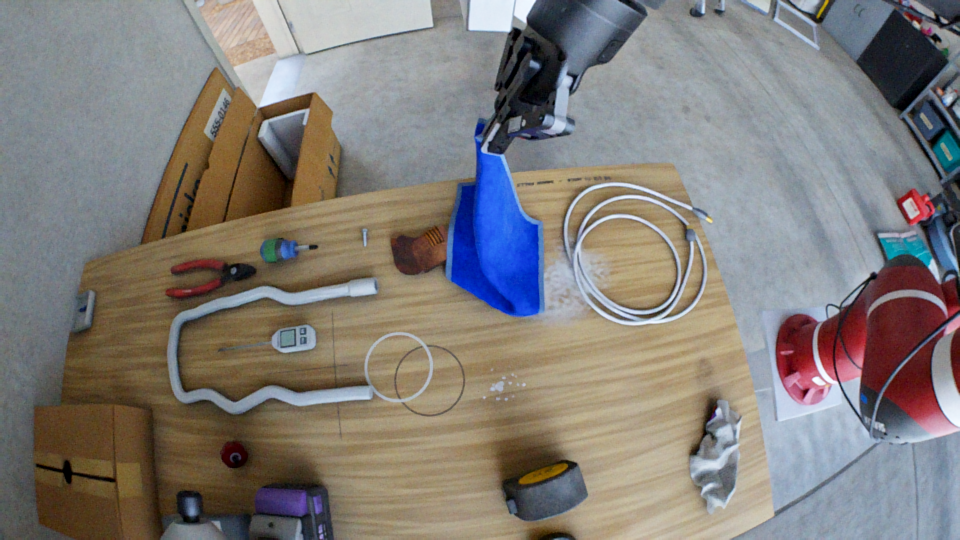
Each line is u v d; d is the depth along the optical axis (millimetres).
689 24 2076
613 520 324
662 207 479
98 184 549
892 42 1638
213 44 970
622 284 434
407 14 1834
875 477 833
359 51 1894
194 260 451
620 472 346
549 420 373
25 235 342
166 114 789
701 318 412
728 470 326
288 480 346
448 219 476
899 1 1346
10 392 268
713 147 1534
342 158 1529
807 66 2008
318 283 444
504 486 327
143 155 707
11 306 301
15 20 204
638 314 418
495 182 336
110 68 529
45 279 393
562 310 422
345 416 378
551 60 198
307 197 1095
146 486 307
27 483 245
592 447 359
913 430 180
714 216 1370
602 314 415
